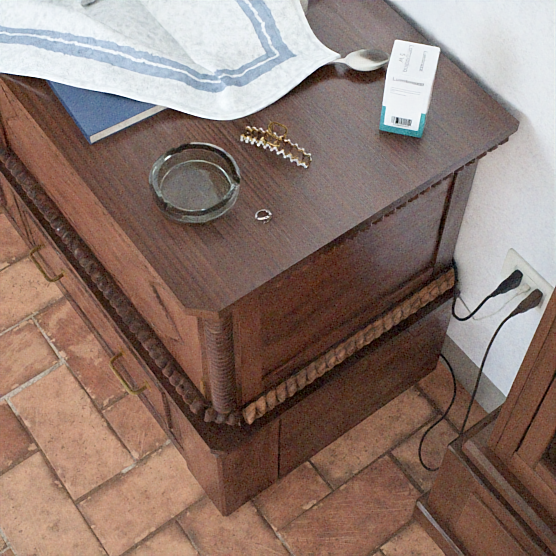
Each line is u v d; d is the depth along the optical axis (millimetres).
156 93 1448
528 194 1559
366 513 1952
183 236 1347
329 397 1828
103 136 1433
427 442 2029
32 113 1459
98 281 1834
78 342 2146
